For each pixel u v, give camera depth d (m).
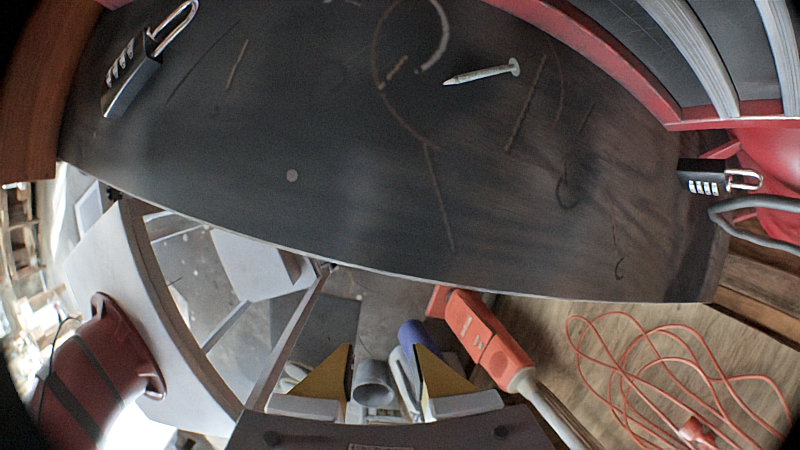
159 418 0.191
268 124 0.095
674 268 0.152
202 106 0.088
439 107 0.104
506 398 0.648
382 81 0.099
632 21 0.068
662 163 0.130
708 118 0.079
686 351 0.233
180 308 0.963
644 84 0.098
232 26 0.082
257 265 0.699
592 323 0.496
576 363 0.487
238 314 0.712
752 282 0.131
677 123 0.109
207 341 0.508
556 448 0.426
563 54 0.107
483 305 0.884
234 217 0.099
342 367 0.106
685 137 0.133
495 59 0.104
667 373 0.255
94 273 0.147
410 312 1.135
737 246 0.209
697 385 0.170
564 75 0.109
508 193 0.115
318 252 0.107
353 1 0.090
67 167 0.595
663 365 0.258
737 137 0.084
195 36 0.079
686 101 0.092
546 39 0.105
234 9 0.081
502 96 0.107
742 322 0.128
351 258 0.109
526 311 0.835
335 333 1.099
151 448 0.488
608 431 0.316
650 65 0.089
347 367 0.109
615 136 0.120
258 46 0.088
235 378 1.074
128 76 0.058
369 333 1.126
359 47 0.095
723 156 0.110
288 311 1.053
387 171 0.106
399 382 0.930
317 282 0.797
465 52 0.102
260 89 0.092
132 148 0.081
